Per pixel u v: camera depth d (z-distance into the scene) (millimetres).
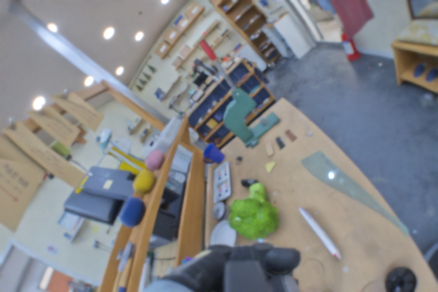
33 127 244
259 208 317
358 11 685
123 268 202
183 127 658
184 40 3230
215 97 2264
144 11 1742
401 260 108
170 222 558
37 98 932
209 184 762
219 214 517
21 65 542
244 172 608
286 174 441
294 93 1960
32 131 238
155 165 460
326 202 295
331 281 180
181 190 727
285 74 2491
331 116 1257
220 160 788
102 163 2232
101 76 620
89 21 989
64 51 494
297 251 101
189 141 819
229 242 436
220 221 536
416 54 543
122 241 297
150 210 308
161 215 550
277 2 1889
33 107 927
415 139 531
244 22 2991
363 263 158
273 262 99
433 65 419
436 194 317
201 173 749
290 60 2664
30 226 839
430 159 408
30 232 804
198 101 2151
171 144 562
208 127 2578
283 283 83
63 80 1222
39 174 209
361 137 907
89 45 1277
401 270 97
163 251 587
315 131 439
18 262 1019
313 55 2091
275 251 105
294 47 2290
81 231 1353
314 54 2082
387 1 487
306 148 434
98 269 1208
